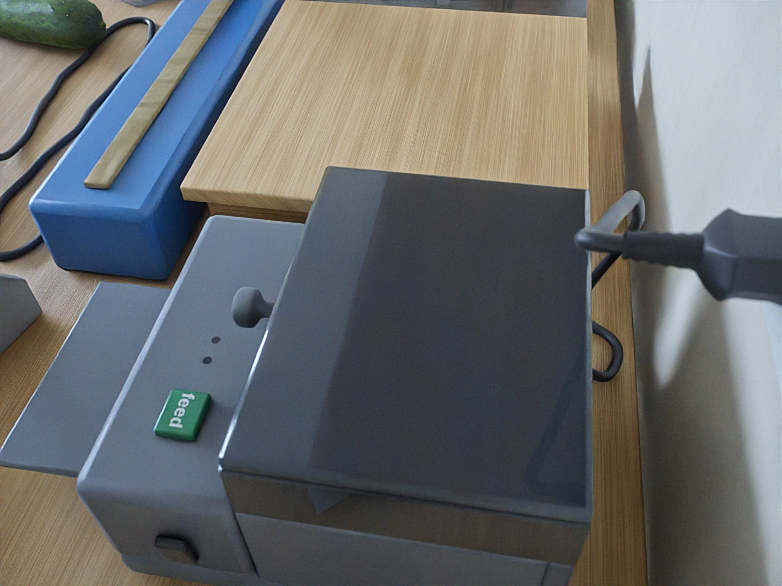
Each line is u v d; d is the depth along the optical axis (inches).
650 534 16.33
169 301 14.56
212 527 11.95
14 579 14.27
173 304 14.45
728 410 12.14
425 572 11.79
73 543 14.73
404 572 11.93
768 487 10.16
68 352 15.72
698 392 13.93
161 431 12.36
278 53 22.65
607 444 15.96
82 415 14.65
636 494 15.16
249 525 11.65
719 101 14.71
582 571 14.13
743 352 11.74
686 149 16.98
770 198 11.32
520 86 21.13
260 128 20.04
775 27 11.95
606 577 14.04
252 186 18.39
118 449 12.30
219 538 12.23
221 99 21.58
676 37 19.44
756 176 12.06
